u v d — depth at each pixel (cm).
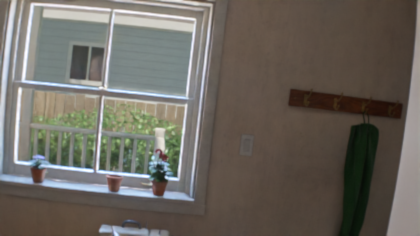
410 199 42.1
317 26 227.8
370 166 228.8
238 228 233.4
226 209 231.4
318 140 234.1
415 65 43.6
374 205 242.7
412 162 42.6
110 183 220.6
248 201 232.5
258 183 232.2
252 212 233.5
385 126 238.6
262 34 224.5
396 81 236.8
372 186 241.3
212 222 231.2
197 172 226.0
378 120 237.6
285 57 227.3
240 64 224.7
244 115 227.6
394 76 236.4
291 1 224.7
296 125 231.7
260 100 227.9
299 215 237.1
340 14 228.8
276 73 227.5
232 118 226.9
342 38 230.2
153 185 224.4
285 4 224.5
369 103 233.9
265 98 228.1
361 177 226.6
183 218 229.0
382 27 232.6
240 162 229.8
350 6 229.1
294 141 232.4
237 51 223.8
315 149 234.4
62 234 221.6
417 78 43.1
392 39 234.1
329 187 237.7
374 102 234.2
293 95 227.9
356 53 232.1
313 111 232.1
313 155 234.6
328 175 236.9
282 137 231.4
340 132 235.3
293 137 232.1
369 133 226.4
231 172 229.7
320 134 233.9
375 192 241.9
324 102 230.4
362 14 230.4
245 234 234.3
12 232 217.9
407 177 43.2
